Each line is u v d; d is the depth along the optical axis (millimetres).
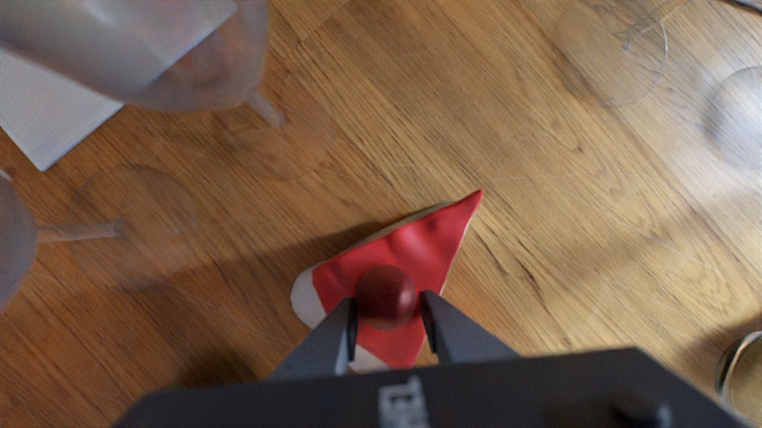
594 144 237
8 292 218
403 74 230
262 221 226
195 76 224
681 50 239
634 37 238
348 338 130
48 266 219
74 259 220
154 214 222
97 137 221
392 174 230
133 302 222
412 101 230
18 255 218
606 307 237
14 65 215
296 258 227
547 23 235
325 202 228
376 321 139
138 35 218
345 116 228
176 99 223
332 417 52
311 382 61
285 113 226
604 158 237
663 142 239
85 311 220
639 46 238
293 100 227
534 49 234
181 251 223
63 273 220
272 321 226
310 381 61
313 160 227
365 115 229
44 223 219
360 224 229
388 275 142
